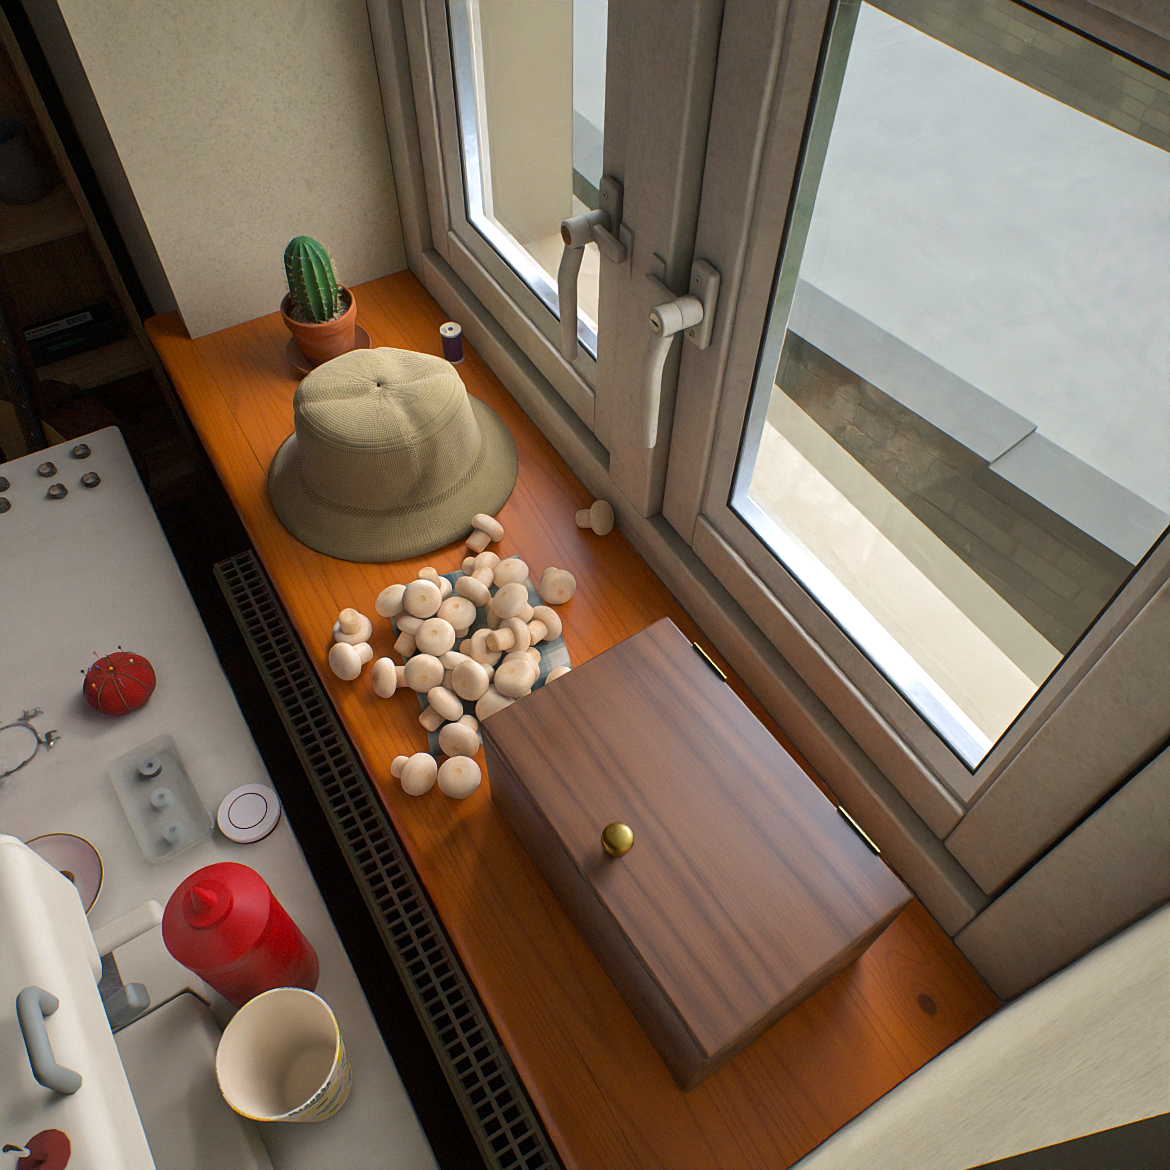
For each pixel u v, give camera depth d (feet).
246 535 6.682
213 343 3.897
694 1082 2.144
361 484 3.123
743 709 2.367
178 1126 2.364
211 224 3.618
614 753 2.291
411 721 2.855
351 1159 2.526
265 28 3.235
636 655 2.460
